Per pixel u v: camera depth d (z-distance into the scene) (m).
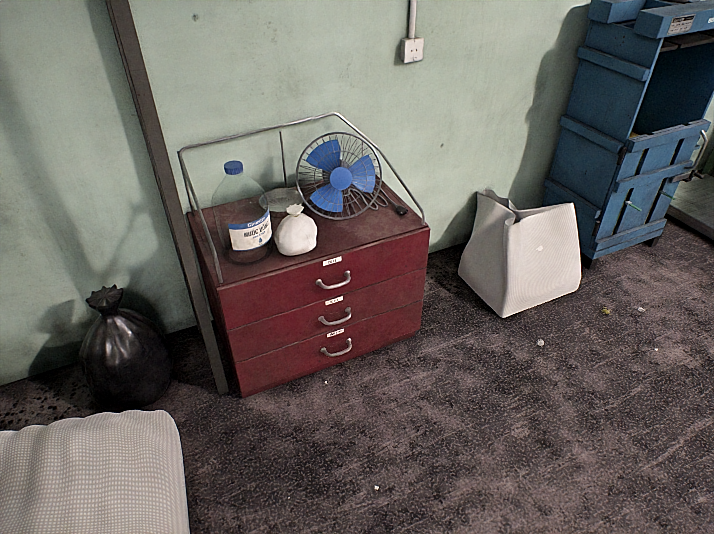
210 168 1.701
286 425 1.692
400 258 1.671
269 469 1.572
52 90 1.379
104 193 1.597
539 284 2.037
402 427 1.683
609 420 1.697
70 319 1.799
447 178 2.188
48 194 1.528
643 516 1.452
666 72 2.157
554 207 2.107
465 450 1.616
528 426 1.682
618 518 1.448
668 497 1.494
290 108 1.701
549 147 2.352
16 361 1.802
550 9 1.920
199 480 1.546
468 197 2.311
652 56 1.763
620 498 1.493
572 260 2.082
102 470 1.305
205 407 1.750
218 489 1.524
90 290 1.768
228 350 1.686
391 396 1.779
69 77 1.379
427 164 2.096
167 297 1.921
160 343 1.712
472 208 2.364
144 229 1.724
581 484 1.526
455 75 1.906
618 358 1.904
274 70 1.606
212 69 1.525
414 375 1.850
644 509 1.467
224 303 1.462
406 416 1.716
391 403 1.757
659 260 2.357
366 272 1.640
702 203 2.585
